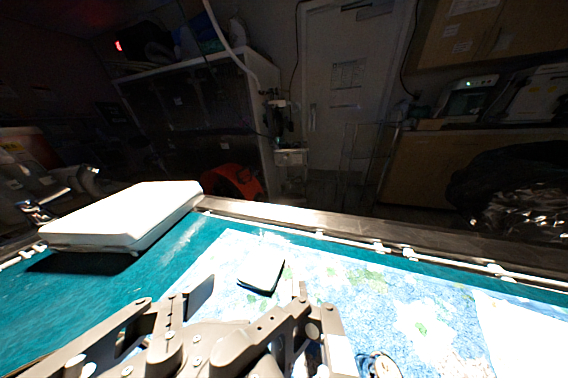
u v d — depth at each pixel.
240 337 0.063
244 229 0.262
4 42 1.831
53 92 2.179
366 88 1.691
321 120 2.018
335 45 1.585
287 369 0.075
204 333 0.074
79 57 2.362
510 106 1.086
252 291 0.165
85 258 0.228
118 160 2.768
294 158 1.461
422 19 1.225
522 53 1.033
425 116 1.437
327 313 0.088
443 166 1.309
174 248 0.234
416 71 1.310
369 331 0.129
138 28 1.617
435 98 1.506
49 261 0.228
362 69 1.617
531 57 1.128
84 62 2.413
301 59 1.682
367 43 1.503
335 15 1.471
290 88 1.870
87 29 2.183
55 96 2.197
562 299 0.142
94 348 0.068
